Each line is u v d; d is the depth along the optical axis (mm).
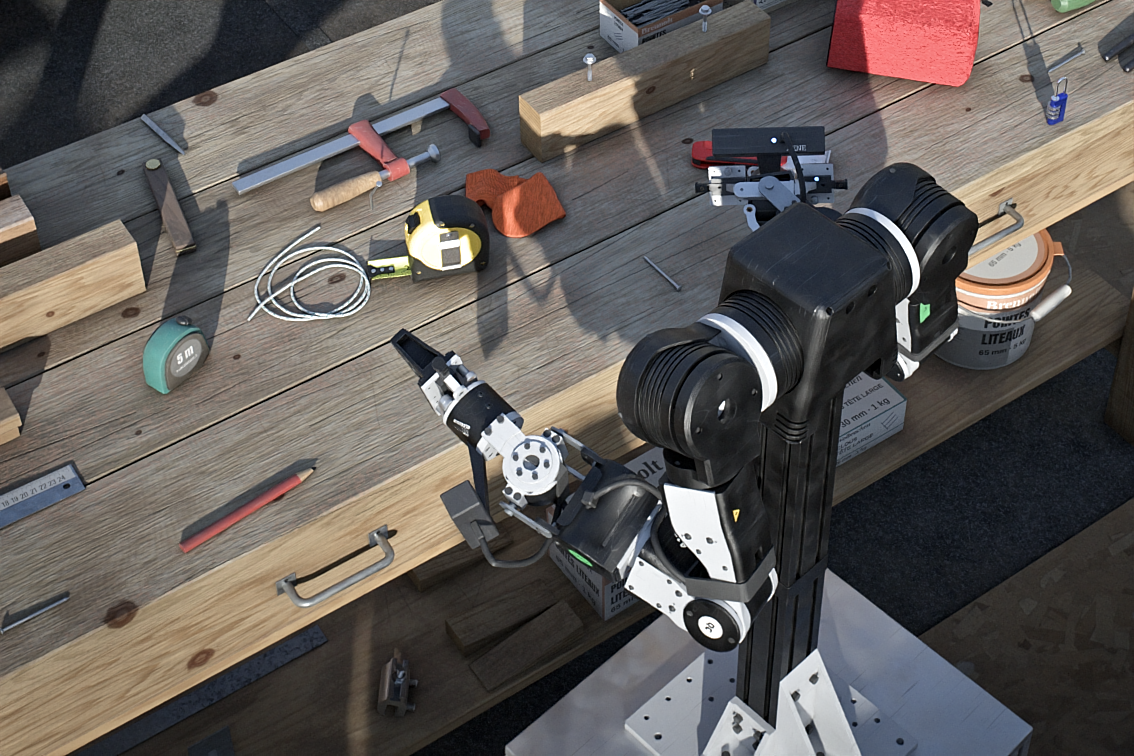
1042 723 2738
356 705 2520
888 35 2520
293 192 2389
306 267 2281
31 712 1911
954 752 2182
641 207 2371
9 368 2153
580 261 2294
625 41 2593
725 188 2251
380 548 2108
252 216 2354
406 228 2254
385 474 2036
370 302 2238
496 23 2670
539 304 2237
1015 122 2504
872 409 2840
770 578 1775
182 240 2298
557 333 2200
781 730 2106
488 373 2151
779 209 2082
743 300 1725
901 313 1932
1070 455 3141
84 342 2185
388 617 2629
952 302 1954
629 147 2461
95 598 1910
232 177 2414
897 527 3023
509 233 2329
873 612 2332
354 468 2042
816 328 1690
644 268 2285
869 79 2574
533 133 2424
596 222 2349
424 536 2144
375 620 2625
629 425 1687
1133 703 2765
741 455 1680
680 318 2220
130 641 1944
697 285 2263
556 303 2238
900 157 2448
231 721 2500
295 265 2286
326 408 2109
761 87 2560
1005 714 2221
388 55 2611
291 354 2172
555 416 2144
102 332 2198
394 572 2149
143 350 2114
